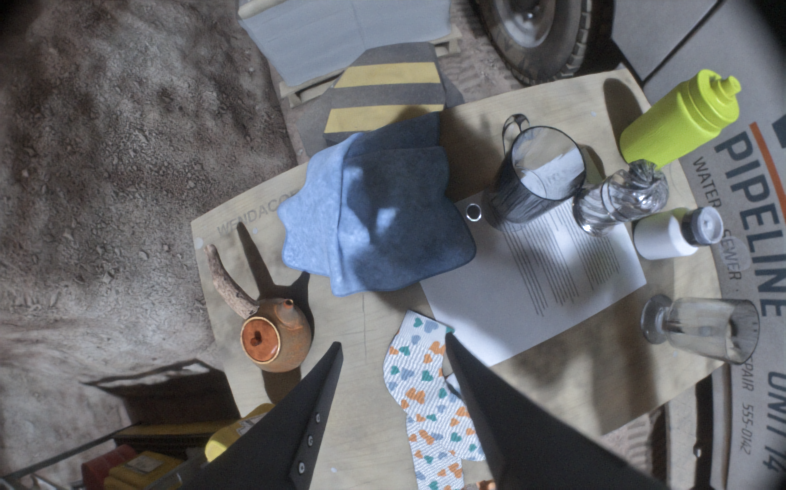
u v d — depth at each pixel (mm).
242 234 400
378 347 355
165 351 857
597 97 319
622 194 222
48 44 415
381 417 348
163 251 750
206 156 954
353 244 310
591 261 313
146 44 786
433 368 337
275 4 732
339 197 303
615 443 931
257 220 397
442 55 1171
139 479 781
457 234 344
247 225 399
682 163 455
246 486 56
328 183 303
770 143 218
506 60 1092
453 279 344
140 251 689
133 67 740
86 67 561
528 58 915
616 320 302
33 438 908
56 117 469
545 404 312
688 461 535
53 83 458
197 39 1026
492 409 82
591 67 735
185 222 831
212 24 1135
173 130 857
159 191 782
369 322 359
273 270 387
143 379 1058
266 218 394
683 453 545
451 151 354
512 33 944
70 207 507
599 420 295
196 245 416
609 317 304
